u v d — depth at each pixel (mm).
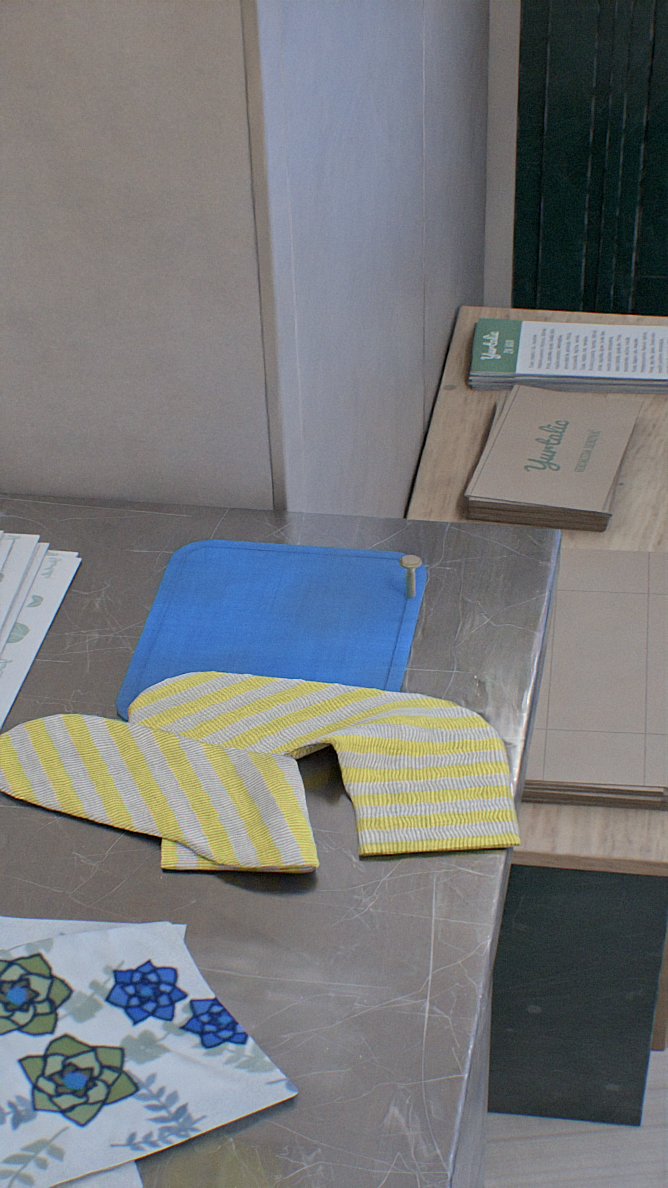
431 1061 1145
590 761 1866
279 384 1446
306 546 1475
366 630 1407
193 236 1372
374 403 1905
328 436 1676
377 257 1830
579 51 2515
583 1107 2090
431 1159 1098
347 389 1745
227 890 1241
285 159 1393
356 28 1605
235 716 1342
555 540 1479
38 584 1452
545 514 2144
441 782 1299
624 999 1959
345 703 1349
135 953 1180
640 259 2725
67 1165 1090
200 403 1468
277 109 1350
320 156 1514
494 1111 2116
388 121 1811
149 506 1519
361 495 1885
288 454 1515
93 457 1516
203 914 1228
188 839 1261
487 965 1196
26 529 1502
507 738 1332
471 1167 1669
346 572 1453
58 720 1347
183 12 1260
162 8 1260
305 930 1217
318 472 1648
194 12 1259
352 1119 1118
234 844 1257
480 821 1272
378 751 1306
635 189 2645
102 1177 1091
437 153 2158
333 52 1521
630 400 2321
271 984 1187
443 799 1288
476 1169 1740
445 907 1228
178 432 1489
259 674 1377
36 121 1327
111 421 1490
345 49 1568
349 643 1398
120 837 1275
